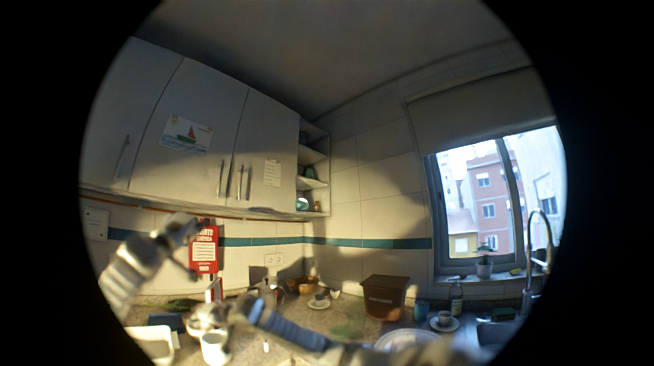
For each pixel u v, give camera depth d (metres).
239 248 0.927
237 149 0.715
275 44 0.759
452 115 0.706
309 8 0.559
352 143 1.181
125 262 0.132
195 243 0.700
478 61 0.595
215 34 0.614
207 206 0.616
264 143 0.839
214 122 0.638
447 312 0.472
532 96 0.377
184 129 0.530
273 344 0.440
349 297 0.895
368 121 1.115
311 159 1.314
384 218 0.918
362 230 1.001
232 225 0.925
